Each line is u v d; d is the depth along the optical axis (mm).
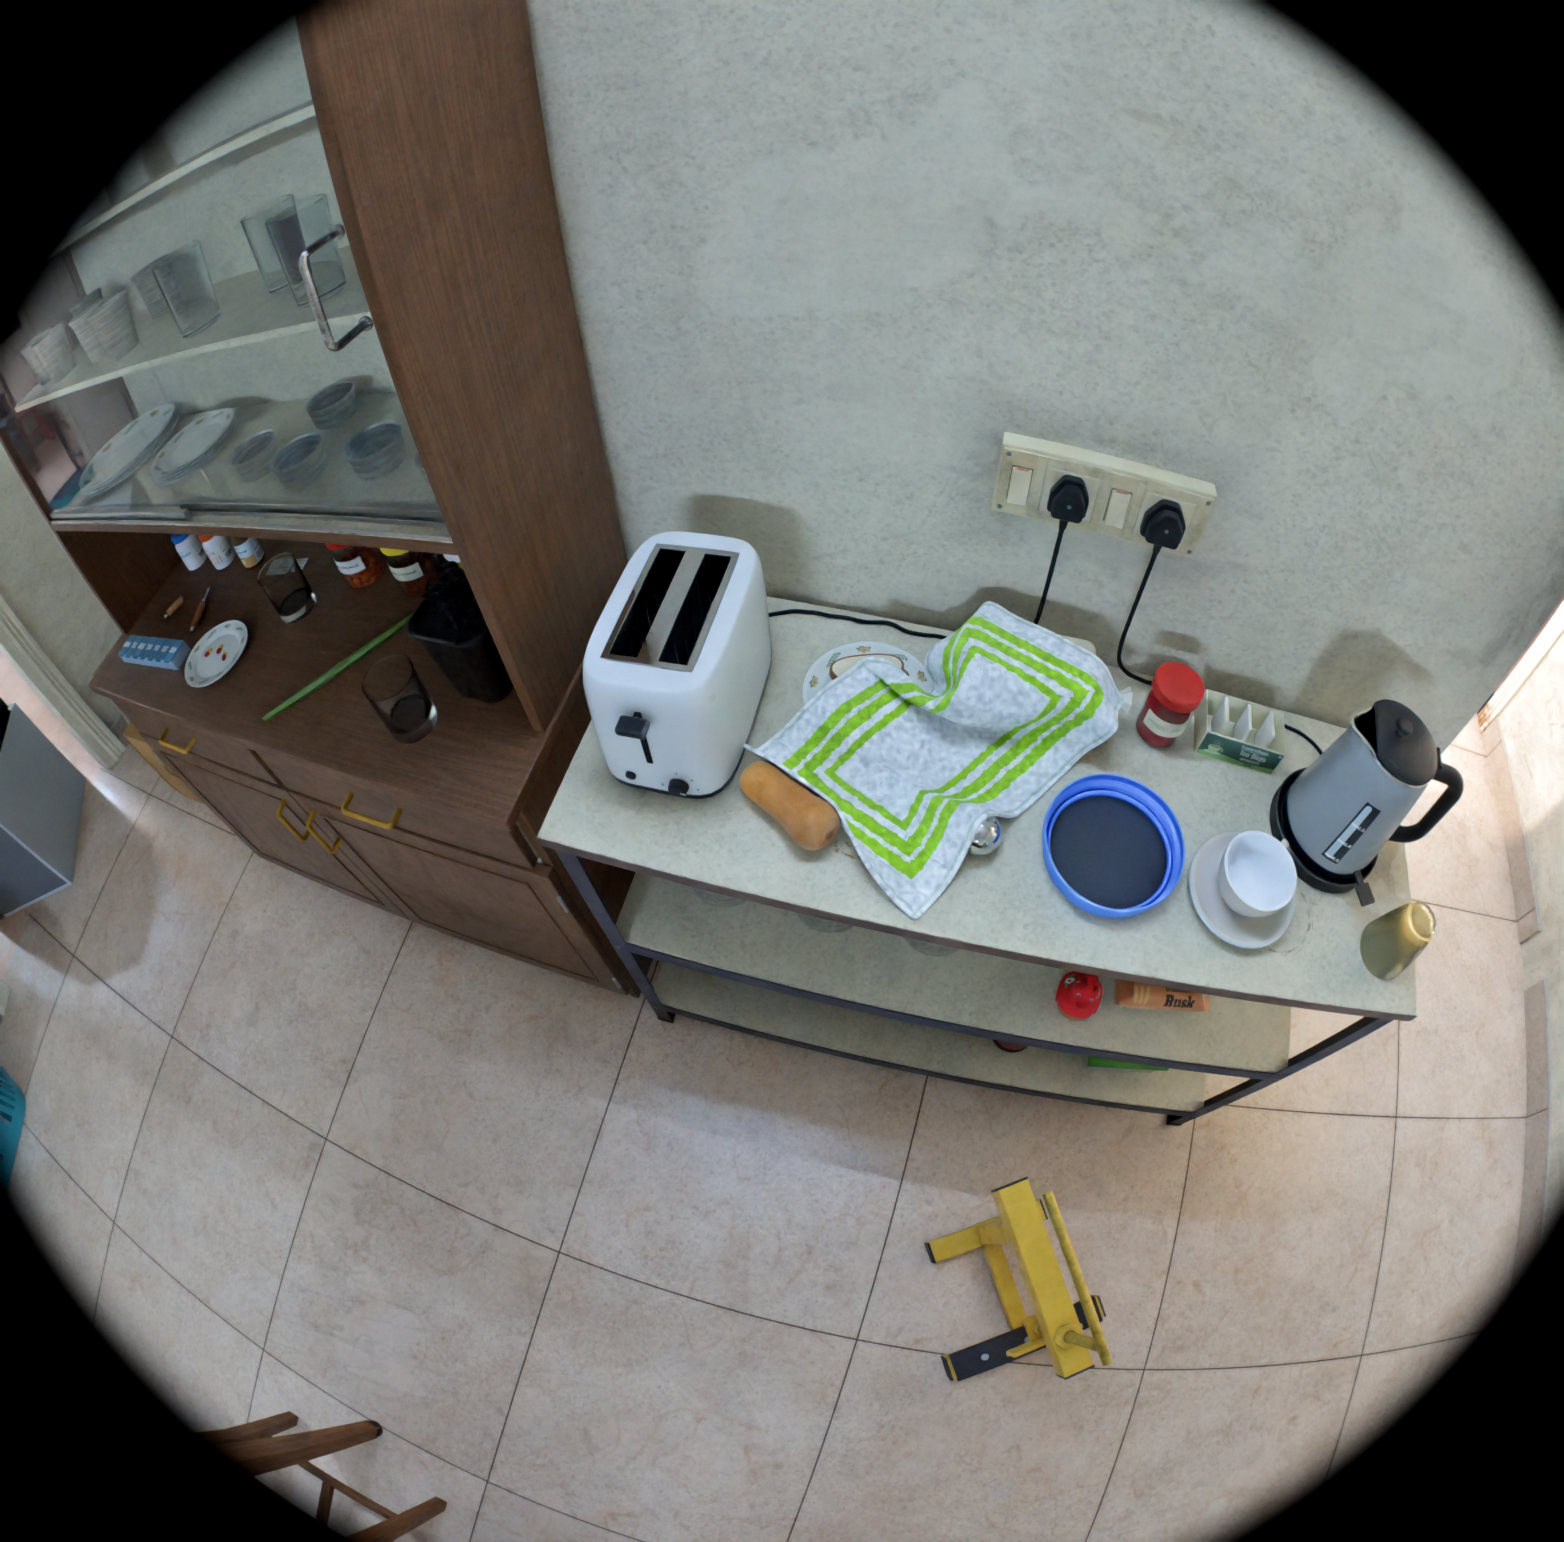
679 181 659
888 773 957
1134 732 999
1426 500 672
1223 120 448
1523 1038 1392
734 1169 1450
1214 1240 1284
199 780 1383
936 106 535
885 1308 1279
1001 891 886
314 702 1065
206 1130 1420
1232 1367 1106
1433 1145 1298
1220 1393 1075
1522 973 1497
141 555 1188
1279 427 694
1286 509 773
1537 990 1399
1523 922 1550
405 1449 1043
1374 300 524
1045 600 964
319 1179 1391
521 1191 1414
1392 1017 765
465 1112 1505
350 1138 1453
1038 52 457
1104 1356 797
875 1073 1553
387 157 436
